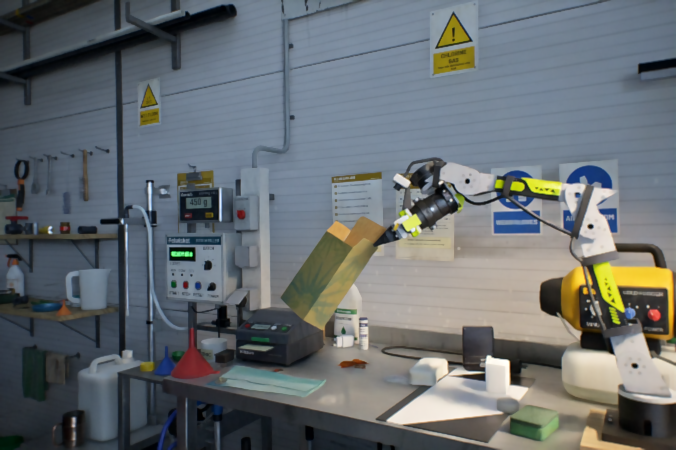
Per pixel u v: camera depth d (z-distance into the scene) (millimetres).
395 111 1791
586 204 967
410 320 1765
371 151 1840
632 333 943
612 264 1446
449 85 1689
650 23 1398
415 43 1751
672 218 1374
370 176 1840
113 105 2603
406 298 1772
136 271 2517
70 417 1987
